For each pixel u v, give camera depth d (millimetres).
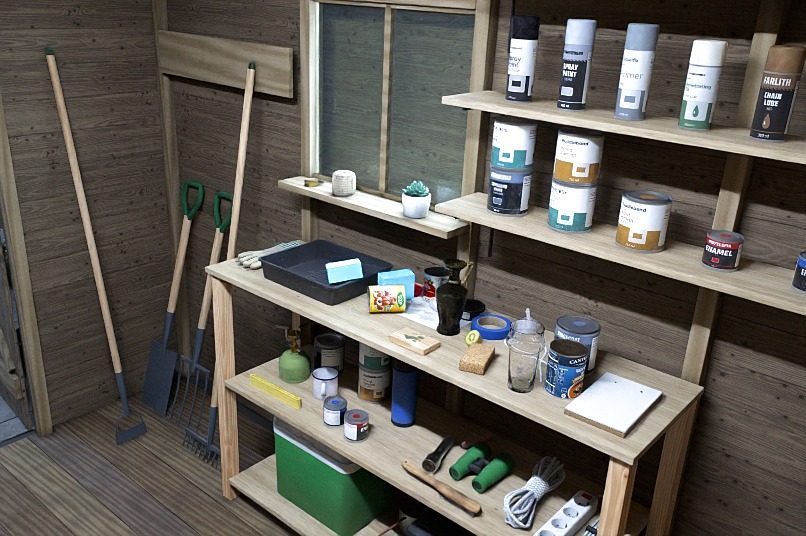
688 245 1709
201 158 2995
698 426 1867
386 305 2061
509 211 1852
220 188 2962
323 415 2268
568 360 1661
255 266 2340
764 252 1658
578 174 1697
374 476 2386
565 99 1686
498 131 1803
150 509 2610
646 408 1645
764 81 1418
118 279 3095
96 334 3088
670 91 1703
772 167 1603
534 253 2057
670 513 1905
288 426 2410
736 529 1872
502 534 1850
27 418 2984
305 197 2567
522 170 1816
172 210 3154
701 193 1715
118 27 2806
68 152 2704
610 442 1546
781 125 1420
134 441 2980
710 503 1900
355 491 2327
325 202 2572
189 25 2823
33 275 2816
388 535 2398
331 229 2588
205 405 3247
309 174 2523
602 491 2027
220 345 2449
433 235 2284
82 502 2630
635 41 1549
